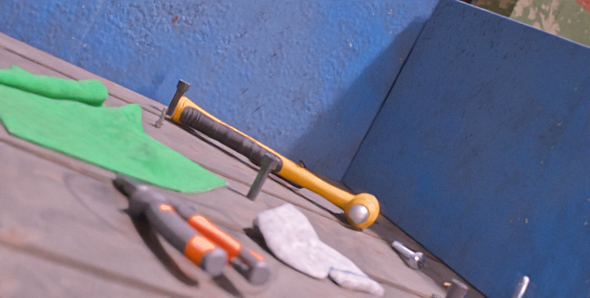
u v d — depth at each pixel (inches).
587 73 42.20
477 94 48.47
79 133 30.95
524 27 47.13
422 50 54.00
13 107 29.36
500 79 47.33
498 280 42.38
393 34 54.27
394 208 50.92
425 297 35.18
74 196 23.93
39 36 44.41
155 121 40.82
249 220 32.47
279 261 28.96
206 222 24.97
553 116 43.16
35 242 19.10
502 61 47.69
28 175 23.47
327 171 55.74
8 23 43.40
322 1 51.19
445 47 52.25
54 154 26.94
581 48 43.09
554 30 87.44
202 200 31.61
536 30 46.27
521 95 45.57
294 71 52.05
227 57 49.76
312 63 52.41
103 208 24.32
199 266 21.79
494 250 43.33
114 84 46.52
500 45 48.27
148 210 24.34
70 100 34.45
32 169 24.19
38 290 16.76
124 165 29.98
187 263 23.60
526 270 41.13
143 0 46.29
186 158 36.79
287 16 50.52
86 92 34.85
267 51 50.76
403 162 51.73
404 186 50.88
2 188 21.29
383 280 34.16
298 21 50.96
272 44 50.75
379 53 54.31
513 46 47.36
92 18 45.37
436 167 49.18
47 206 21.89
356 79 54.23
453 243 45.92
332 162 55.67
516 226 42.68
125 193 26.93
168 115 45.98
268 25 50.19
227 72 50.10
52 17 44.36
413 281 37.37
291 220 30.90
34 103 31.65
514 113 45.55
